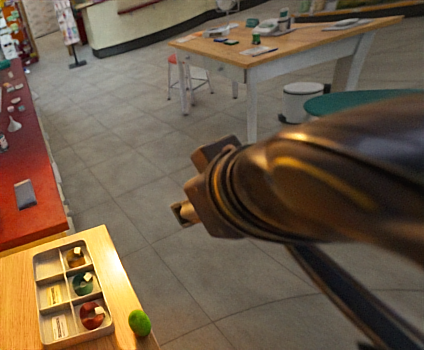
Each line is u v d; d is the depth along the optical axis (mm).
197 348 1217
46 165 1150
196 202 240
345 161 113
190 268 1485
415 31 2898
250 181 171
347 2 3336
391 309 176
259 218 187
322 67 2748
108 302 616
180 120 2703
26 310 659
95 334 555
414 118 118
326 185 117
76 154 2745
